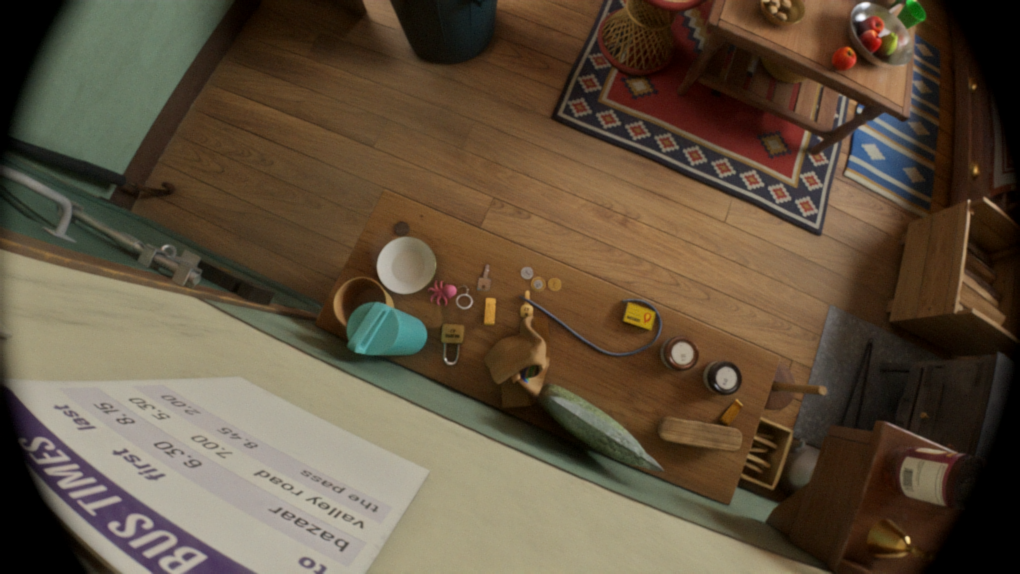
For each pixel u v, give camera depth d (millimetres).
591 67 1699
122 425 155
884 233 1598
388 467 260
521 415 792
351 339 549
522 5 1767
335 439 266
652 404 798
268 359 409
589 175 1626
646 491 591
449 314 825
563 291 836
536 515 304
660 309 831
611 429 595
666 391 802
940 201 1629
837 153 1646
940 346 1477
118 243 531
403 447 331
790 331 1523
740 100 1568
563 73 1706
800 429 1455
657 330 823
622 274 1557
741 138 1655
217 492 147
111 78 1287
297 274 1546
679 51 1726
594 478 534
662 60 1675
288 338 569
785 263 1570
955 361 1177
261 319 617
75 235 467
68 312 251
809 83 1557
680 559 329
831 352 1506
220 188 1605
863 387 1473
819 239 1589
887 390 1480
